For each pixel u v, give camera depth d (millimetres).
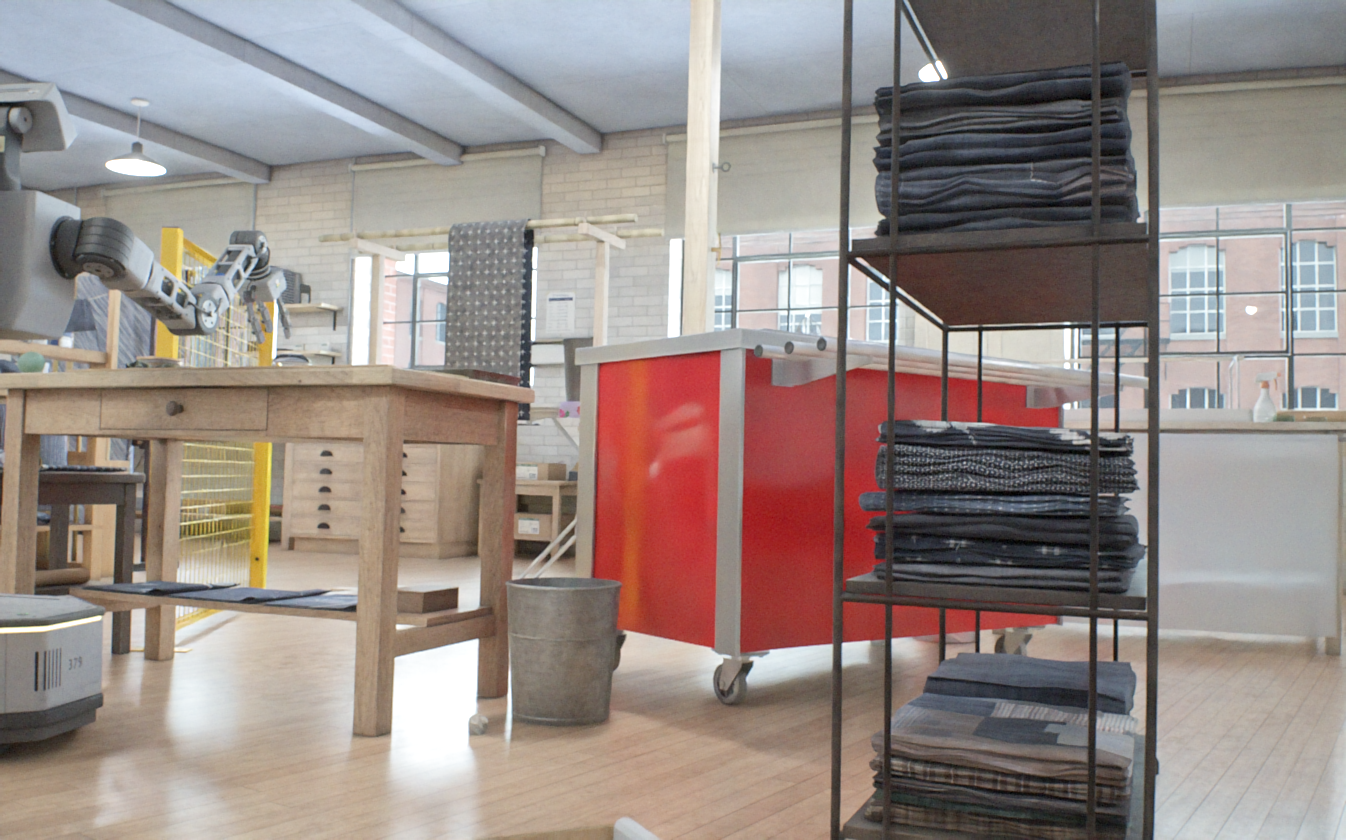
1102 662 2206
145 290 2421
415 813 1886
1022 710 1825
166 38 6006
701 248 4260
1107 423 4185
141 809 1847
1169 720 2774
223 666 3221
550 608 2558
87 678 2263
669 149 7773
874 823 1633
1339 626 3887
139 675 3038
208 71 6905
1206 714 2851
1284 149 6361
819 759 2316
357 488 7521
